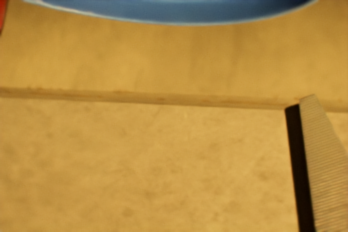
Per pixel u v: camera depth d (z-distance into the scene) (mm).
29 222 485
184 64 433
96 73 452
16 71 472
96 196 473
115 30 454
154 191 460
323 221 79
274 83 412
